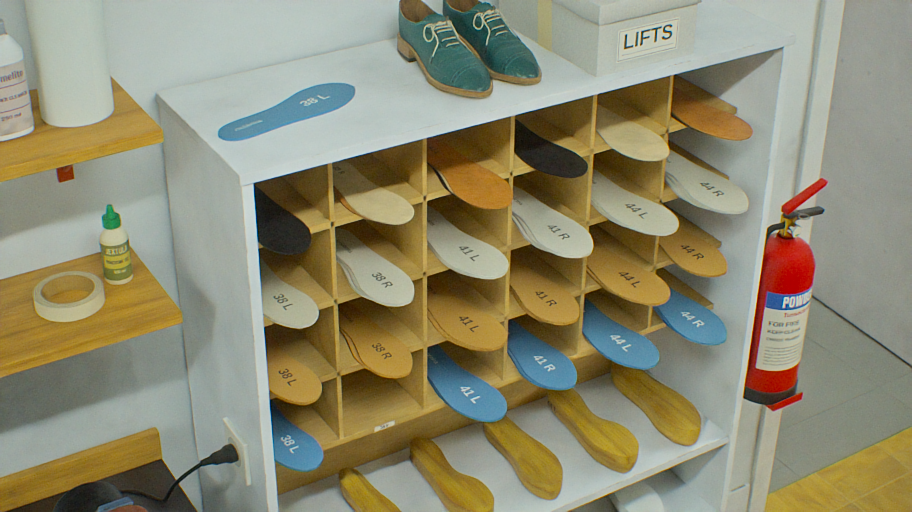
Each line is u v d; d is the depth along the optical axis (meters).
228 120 2.029
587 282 2.508
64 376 2.279
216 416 2.304
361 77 2.165
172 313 2.055
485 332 2.349
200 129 2.002
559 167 2.280
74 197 2.144
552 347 2.559
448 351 2.563
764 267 2.952
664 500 2.908
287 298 2.186
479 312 2.402
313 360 2.293
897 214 4.081
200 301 2.209
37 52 1.868
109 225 2.076
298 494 2.615
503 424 2.722
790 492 3.688
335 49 2.278
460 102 2.087
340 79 2.158
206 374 2.289
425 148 2.158
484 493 2.544
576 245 2.314
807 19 2.847
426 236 2.239
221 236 2.029
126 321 2.035
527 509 2.584
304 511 2.574
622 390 2.883
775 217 3.077
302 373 2.244
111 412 2.362
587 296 2.729
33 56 1.884
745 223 2.561
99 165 2.143
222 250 2.042
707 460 2.865
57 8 1.822
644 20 2.171
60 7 1.822
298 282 2.237
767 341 3.024
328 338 2.258
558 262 2.531
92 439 2.366
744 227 2.567
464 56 2.118
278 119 2.020
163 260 2.283
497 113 2.072
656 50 2.213
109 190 2.172
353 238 2.329
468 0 2.279
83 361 2.286
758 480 3.491
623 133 2.392
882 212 4.136
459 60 2.110
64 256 2.181
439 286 2.474
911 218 4.032
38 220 2.128
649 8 2.160
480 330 2.355
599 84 2.154
